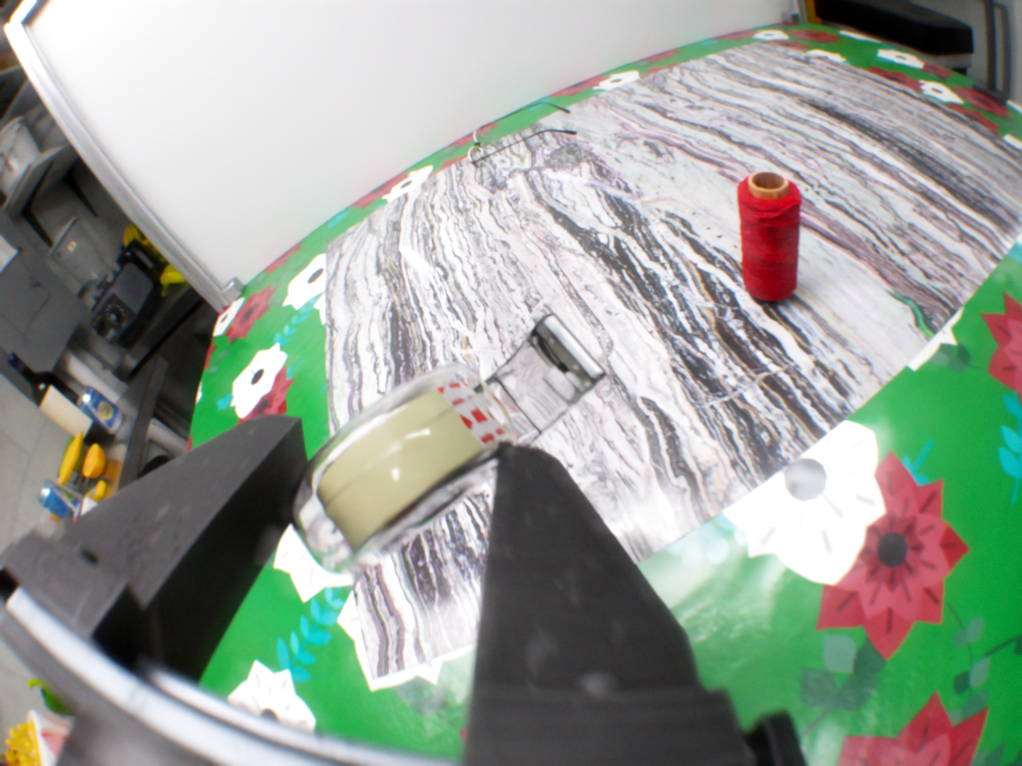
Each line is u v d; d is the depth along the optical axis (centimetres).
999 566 11.4
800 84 41.8
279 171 55.9
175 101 40.5
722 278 28.5
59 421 64.2
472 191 49.5
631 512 22.0
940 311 20.1
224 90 43.5
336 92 51.4
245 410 42.1
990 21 18.1
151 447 115.4
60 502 53.8
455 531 25.1
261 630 25.5
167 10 29.7
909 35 46.1
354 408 34.7
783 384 22.6
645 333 28.3
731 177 34.6
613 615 6.6
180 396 122.1
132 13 26.4
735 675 15.5
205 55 38.2
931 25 39.3
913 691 10.9
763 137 36.8
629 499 22.5
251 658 24.2
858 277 24.1
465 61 55.1
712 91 46.5
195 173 49.5
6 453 53.6
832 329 23.0
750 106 41.4
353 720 19.7
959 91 31.4
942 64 46.0
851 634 14.2
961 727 8.0
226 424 42.4
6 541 44.1
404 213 53.3
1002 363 16.2
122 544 5.6
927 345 19.6
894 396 19.2
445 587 23.2
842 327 22.8
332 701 20.8
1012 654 8.3
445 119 60.7
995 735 6.2
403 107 57.0
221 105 44.8
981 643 10.0
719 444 22.2
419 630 22.1
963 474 15.0
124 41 28.8
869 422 19.2
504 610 6.5
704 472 21.7
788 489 19.4
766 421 21.8
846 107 35.8
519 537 8.2
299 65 46.2
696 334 26.7
